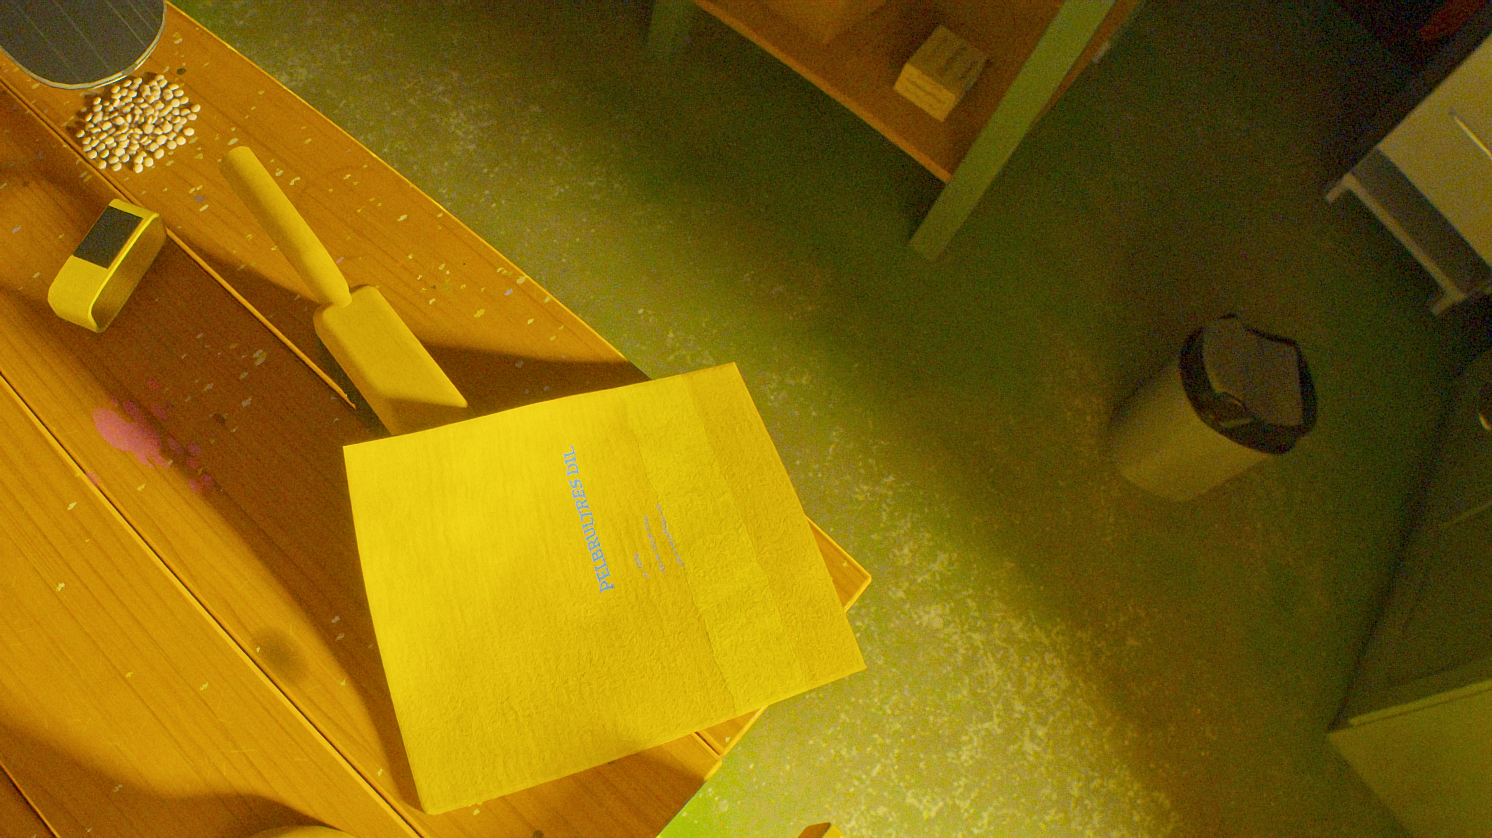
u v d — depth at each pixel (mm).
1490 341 1672
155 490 610
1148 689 1411
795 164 1765
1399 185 1681
